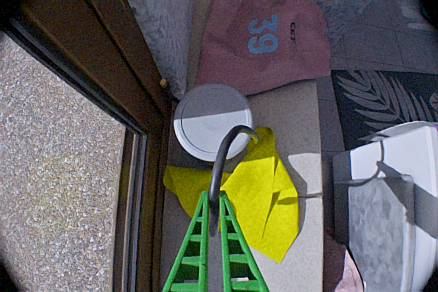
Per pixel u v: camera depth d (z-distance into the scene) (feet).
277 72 1.065
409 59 4.774
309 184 1.093
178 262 0.302
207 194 0.448
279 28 1.079
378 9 5.041
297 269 1.010
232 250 0.355
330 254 1.243
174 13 0.780
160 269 1.053
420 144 0.828
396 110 4.463
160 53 0.753
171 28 0.750
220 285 0.986
